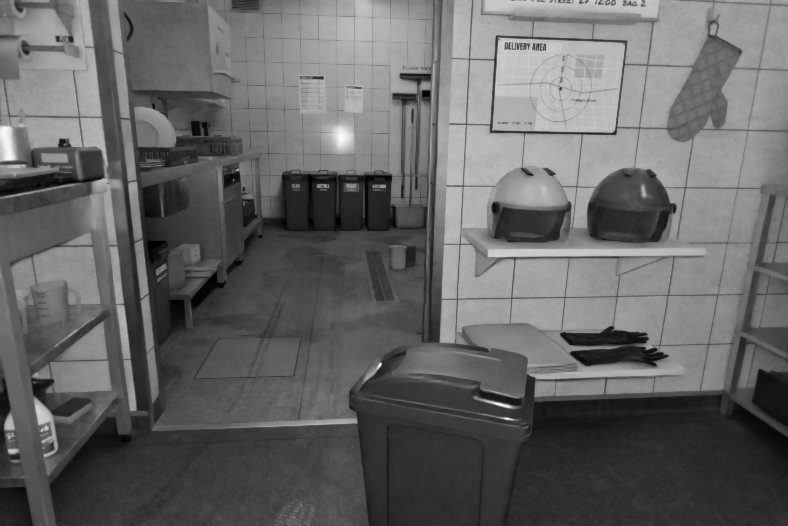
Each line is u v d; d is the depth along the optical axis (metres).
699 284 1.843
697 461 1.658
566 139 1.663
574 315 1.824
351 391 1.193
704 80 1.615
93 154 1.437
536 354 1.532
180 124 4.712
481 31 1.554
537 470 1.601
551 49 1.574
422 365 1.216
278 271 3.900
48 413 1.304
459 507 1.194
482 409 1.095
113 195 1.565
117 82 1.531
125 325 1.672
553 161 1.677
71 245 1.593
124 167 1.573
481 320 1.793
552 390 1.892
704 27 1.617
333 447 1.703
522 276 1.767
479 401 1.093
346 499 1.459
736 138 1.719
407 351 1.312
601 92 1.623
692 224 1.782
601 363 1.541
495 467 1.115
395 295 3.354
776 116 1.714
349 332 2.707
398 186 5.996
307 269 3.972
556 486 1.528
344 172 5.665
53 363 1.679
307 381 2.158
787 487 1.537
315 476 1.556
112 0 1.500
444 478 1.184
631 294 1.826
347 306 3.121
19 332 1.132
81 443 1.401
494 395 1.109
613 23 1.561
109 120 1.511
